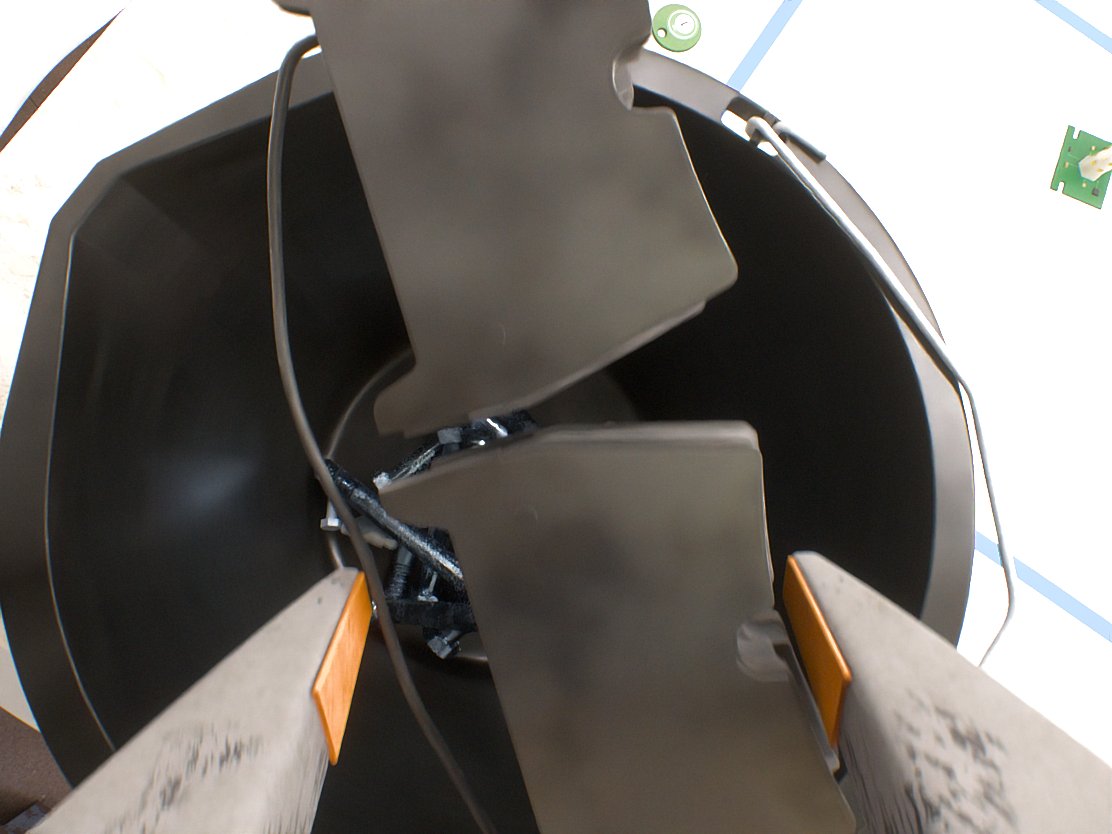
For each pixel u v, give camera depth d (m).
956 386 0.284
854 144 0.584
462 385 0.127
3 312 0.507
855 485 0.321
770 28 0.588
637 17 0.117
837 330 0.314
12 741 1.137
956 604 0.274
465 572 0.132
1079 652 0.556
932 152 0.590
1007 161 0.596
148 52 0.537
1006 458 0.567
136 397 0.292
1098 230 0.597
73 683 0.242
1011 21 0.611
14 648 0.242
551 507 0.129
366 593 0.156
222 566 0.357
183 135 0.266
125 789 0.108
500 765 0.369
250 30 0.546
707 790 0.136
